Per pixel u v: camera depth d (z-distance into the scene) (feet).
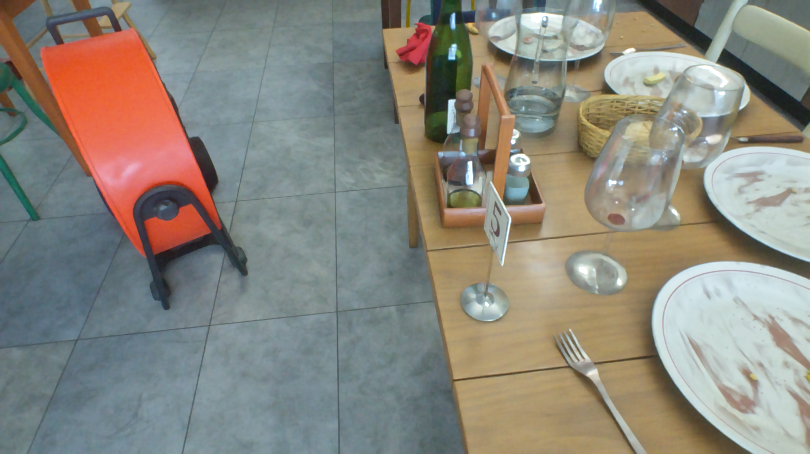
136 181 3.968
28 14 11.488
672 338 1.792
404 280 5.309
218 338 4.818
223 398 4.357
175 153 4.050
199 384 4.461
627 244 2.226
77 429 4.181
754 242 2.217
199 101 8.287
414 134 2.926
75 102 3.764
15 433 4.167
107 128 3.813
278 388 4.415
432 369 4.522
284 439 4.079
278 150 7.170
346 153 7.075
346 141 7.302
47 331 4.923
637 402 1.679
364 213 6.121
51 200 6.440
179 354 4.697
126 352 4.726
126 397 4.385
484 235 2.288
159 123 3.962
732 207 2.326
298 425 4.163
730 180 2.484
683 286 1.954
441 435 4.075
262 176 6.721
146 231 4.169
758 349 1.791
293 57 9.468
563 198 2.469
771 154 2.584
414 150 2.805
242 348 4.729
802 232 2.223
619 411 1.657
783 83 7.408
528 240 2.267
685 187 2.511
